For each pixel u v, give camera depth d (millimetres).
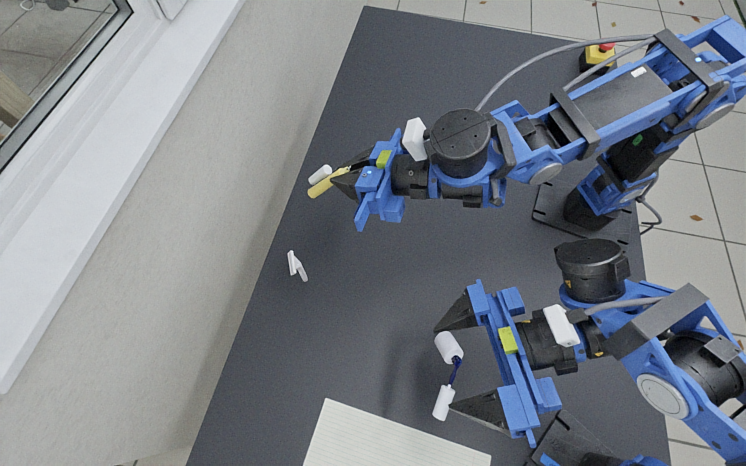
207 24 705
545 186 818
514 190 823
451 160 357
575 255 374
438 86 968
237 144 968
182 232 794
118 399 691
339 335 664
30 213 482
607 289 357
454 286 714
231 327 1164
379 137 881
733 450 280
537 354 392
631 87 403
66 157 518
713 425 287
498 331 413
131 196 624
